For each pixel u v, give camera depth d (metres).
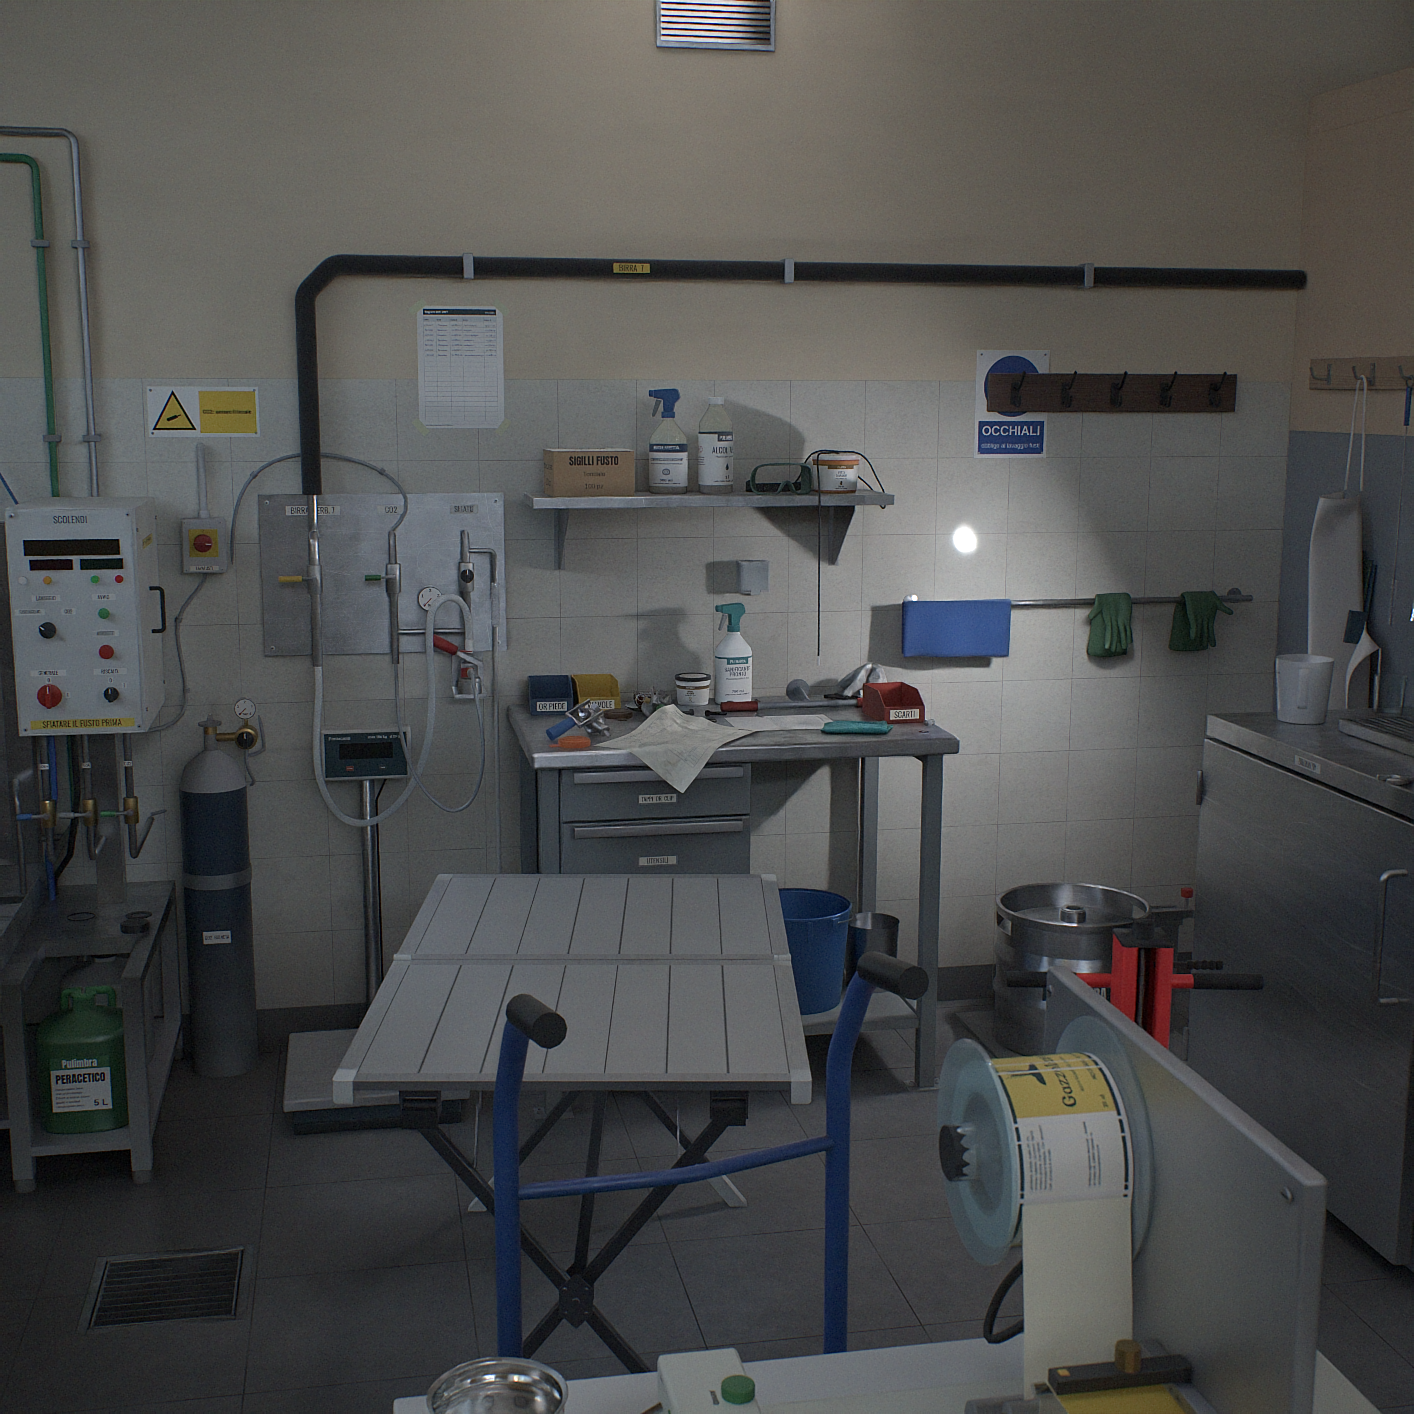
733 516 4.585
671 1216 3.652
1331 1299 3.326
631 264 4.370
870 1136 4.045
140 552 3.952
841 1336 1.848
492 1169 3.869
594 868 4.038
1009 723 4.831
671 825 4.028
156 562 4.261
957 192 4.549
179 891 4.480
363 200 4.276
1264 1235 1.003
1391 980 3.338
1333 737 3.780
